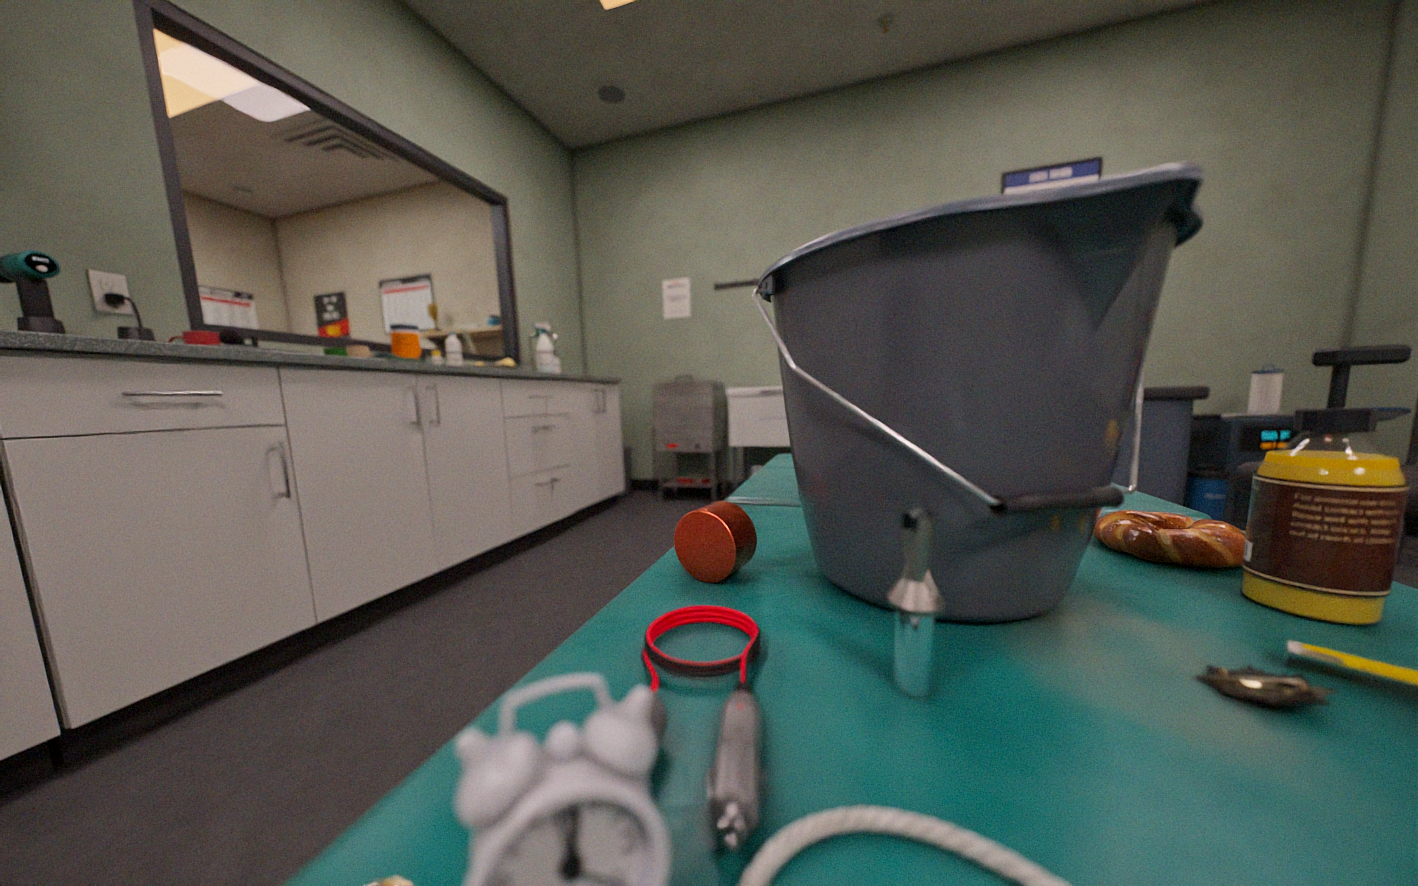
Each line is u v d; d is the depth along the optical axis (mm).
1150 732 220
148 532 1014
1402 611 331
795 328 350
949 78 2705
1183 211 268
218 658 1129
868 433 311
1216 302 2477
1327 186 2289
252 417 1190
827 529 369
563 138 3342
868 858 165
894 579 332
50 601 890
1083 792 189
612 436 3054
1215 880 154
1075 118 2553
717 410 3130
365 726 1043
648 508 3082
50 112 1221
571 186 3511
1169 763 202
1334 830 169
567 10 2257
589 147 3446
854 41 2515
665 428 3147
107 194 1316
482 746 133
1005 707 241
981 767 203
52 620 892
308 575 1317
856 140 2897
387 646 1393
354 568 1440
